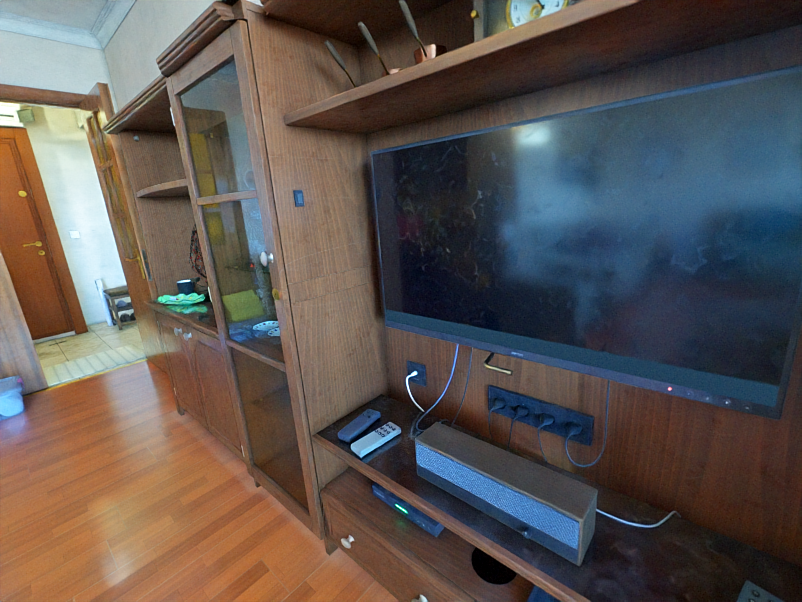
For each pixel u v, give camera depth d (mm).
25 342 2724
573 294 768
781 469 713
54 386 2882
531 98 854
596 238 714
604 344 750
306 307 1127
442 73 678
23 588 1287
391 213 1051
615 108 644
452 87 768
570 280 765
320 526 1283
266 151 981
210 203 1250
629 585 686
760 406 610
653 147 622
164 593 1236
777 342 577
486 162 826
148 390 2706
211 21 923
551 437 1028
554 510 730
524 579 916
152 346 3039
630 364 726
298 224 1072
